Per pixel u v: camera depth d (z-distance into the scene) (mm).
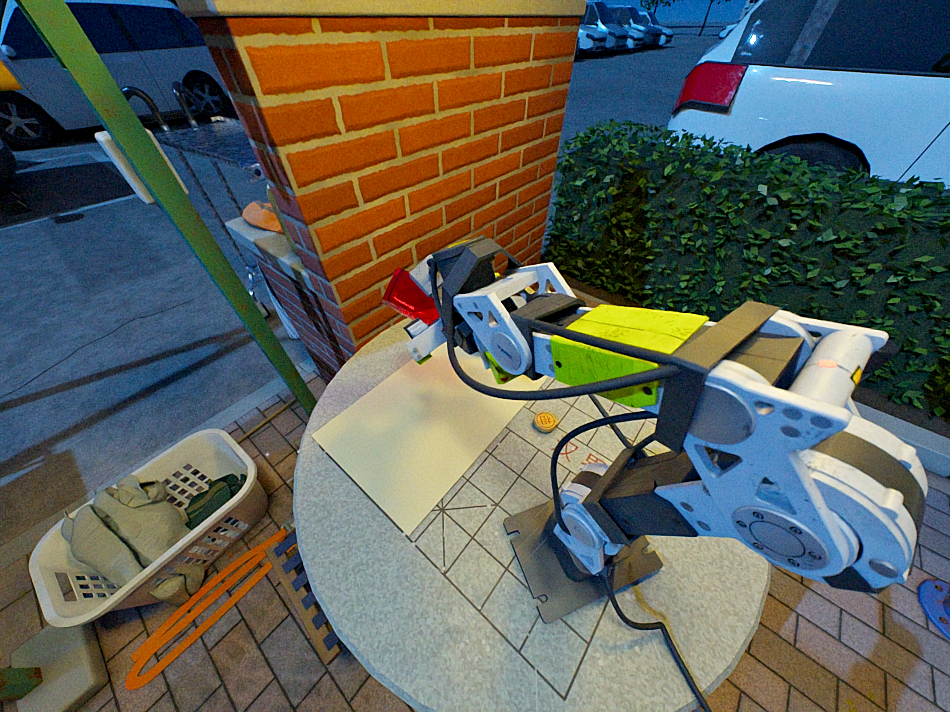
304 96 510
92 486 1233
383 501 481
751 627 382
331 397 618
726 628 381
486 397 613
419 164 737
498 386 631
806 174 1376
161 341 1791
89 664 853
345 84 546
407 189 744
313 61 498
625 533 281
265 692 851
